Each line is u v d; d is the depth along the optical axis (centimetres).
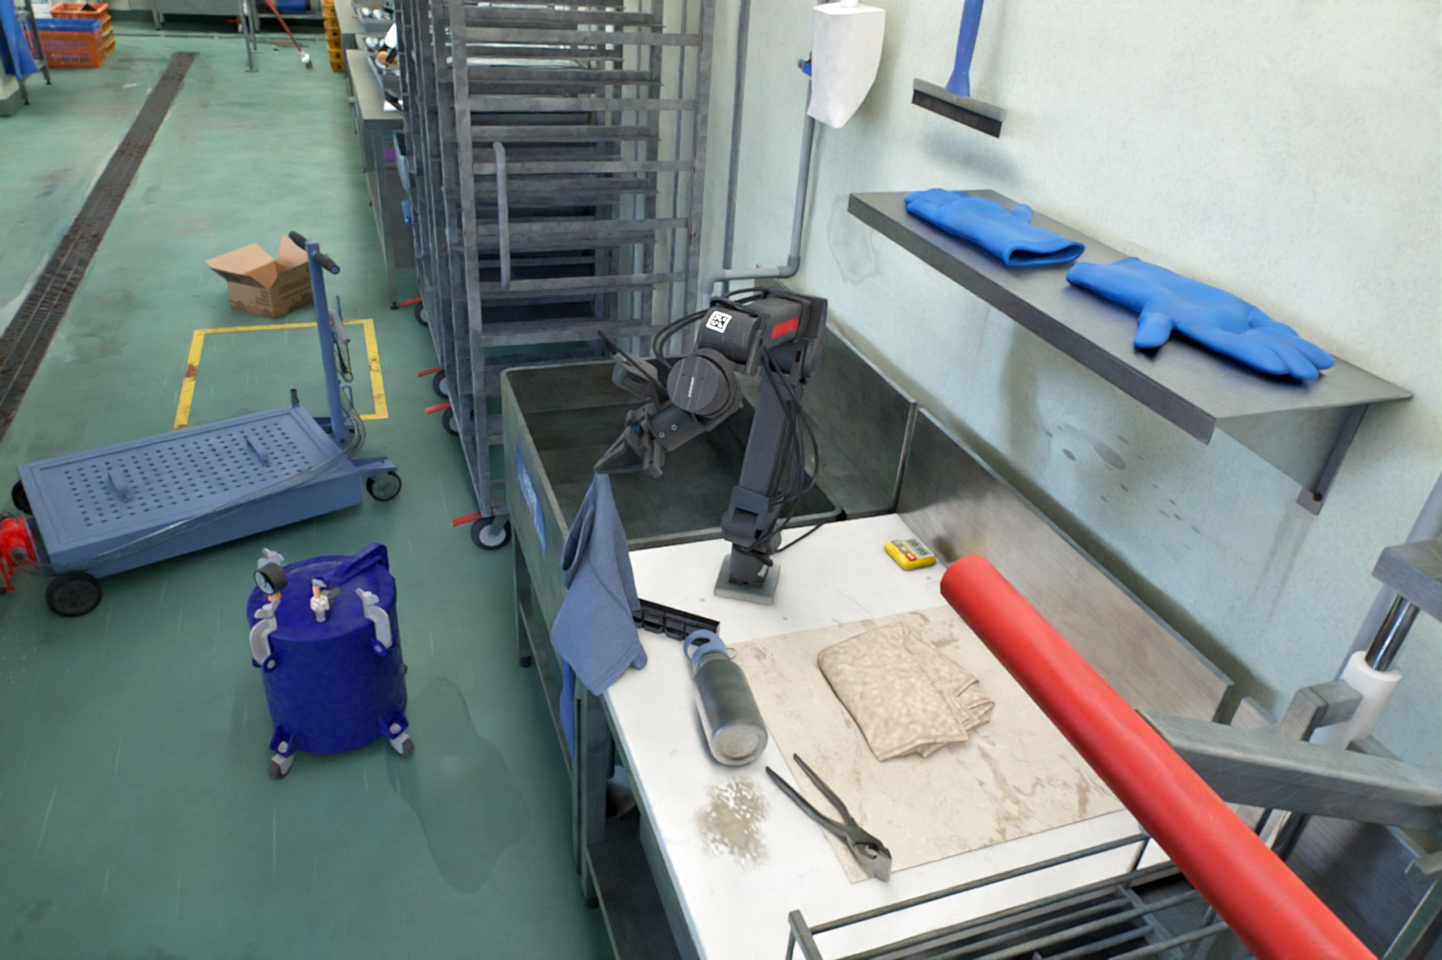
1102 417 133.9
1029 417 148.7
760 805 118.6
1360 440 99.4
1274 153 104.7
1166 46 116.4
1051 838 117.4
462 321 299.2
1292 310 104.9
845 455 194.2
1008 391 152.8
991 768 126.0
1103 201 129.0
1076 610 134.2
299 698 212.5
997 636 46.4
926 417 164.4
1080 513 140.4
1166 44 116.4
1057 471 144.1
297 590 214.9
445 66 262.3
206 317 435.5
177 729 231.7
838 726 130.5
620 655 133.7
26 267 471.1
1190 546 122.0
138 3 1127.2
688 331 279.6
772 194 227.5
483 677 253.6
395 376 398.4
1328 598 104.9
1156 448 125.4
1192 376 93.6
